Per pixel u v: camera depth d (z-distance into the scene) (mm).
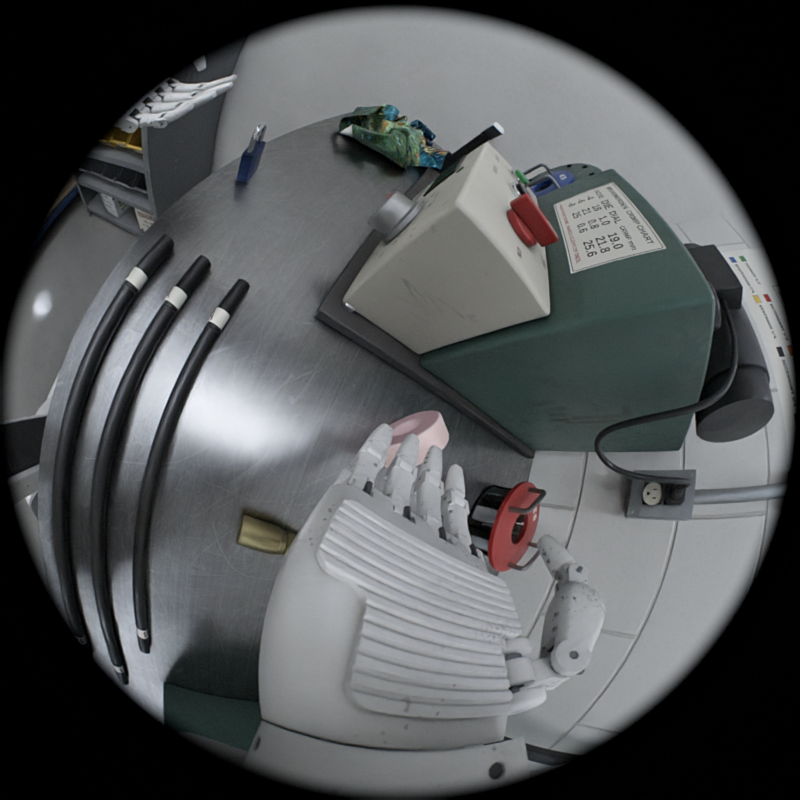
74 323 367
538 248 162
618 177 111
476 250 128
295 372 216
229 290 171
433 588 53
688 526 150
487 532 300
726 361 78
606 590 217
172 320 148
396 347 261
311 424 222
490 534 282
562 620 51
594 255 131
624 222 107
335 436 234
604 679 100
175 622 104
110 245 434
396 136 244
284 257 210
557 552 94
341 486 87
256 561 176
